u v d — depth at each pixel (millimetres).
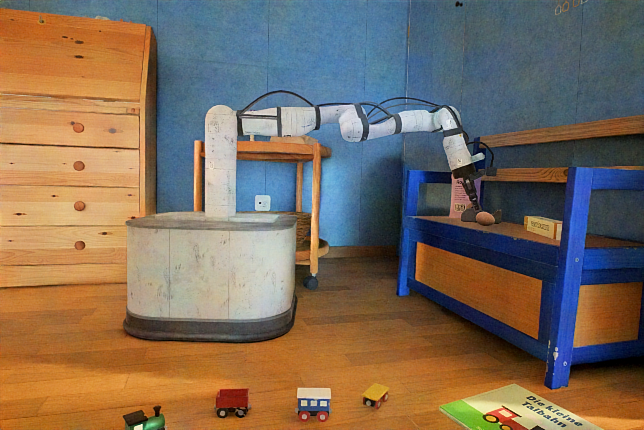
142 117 1594
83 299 1401
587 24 1216
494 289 1100
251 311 1077
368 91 2278
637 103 1073
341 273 1906
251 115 1257
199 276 1064
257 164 2144
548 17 1356
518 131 1407
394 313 1354
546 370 888
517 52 1491
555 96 1328
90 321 1197
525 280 994
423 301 1498
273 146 1516
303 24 2153
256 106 2120
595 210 1189
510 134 1442
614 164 1134
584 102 1226
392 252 2376
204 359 974
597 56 1185
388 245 2379
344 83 2238
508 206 1531
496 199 1595
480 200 1627
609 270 920
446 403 810
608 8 1151
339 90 2233
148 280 1067
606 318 937
